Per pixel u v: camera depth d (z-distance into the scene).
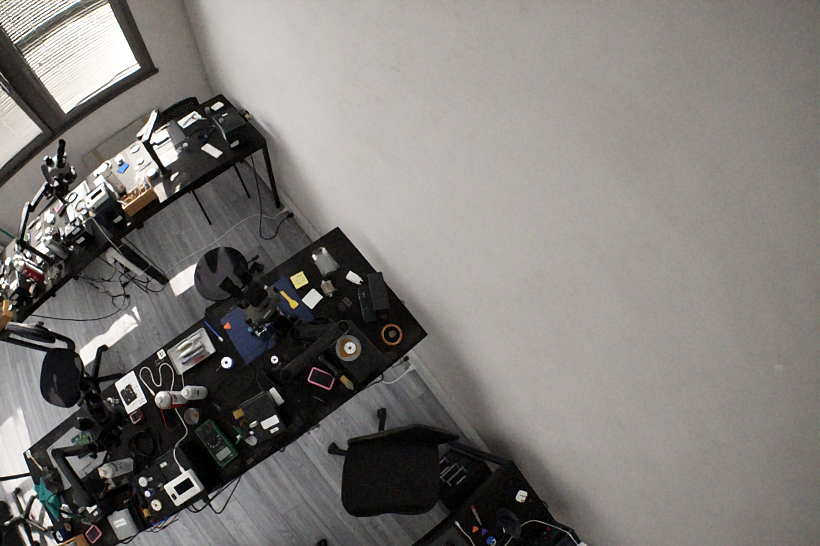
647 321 0.418
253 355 1.246
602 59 0.273
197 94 2.237
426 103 0.667
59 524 0.913
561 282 0.609
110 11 1.230
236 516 1.592
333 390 1.198
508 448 1.363
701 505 0.309
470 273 0.935
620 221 0.398
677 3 0.124
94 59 1.422
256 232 2.294
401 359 1.955
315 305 1.324
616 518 0.691
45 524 1.420
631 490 0.586
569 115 0.385
